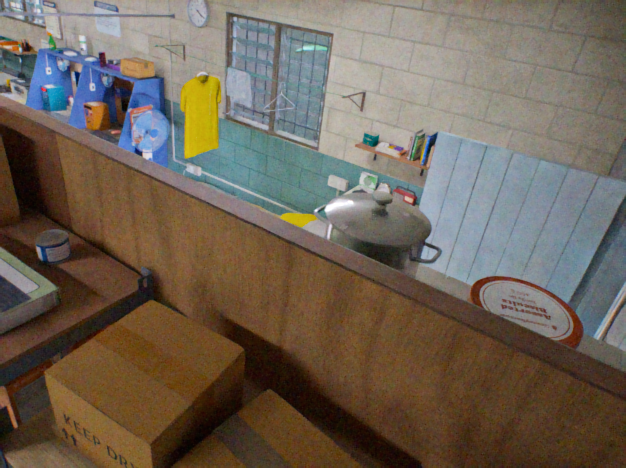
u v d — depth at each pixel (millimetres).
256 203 4386
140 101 4331
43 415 792
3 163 1059
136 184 918
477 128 2965
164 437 620
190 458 636
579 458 579
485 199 1942
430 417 697
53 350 840
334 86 3445
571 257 1843
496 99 2836
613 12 2366
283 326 818
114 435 638
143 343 748
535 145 2806
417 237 792
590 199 1726
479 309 637
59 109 5194
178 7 4039
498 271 2033
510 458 640
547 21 2541
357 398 776
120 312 952
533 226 1877
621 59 2417
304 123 5721
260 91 5930
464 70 2880
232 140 4260
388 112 3275
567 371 552
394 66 3127
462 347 618
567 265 1863
